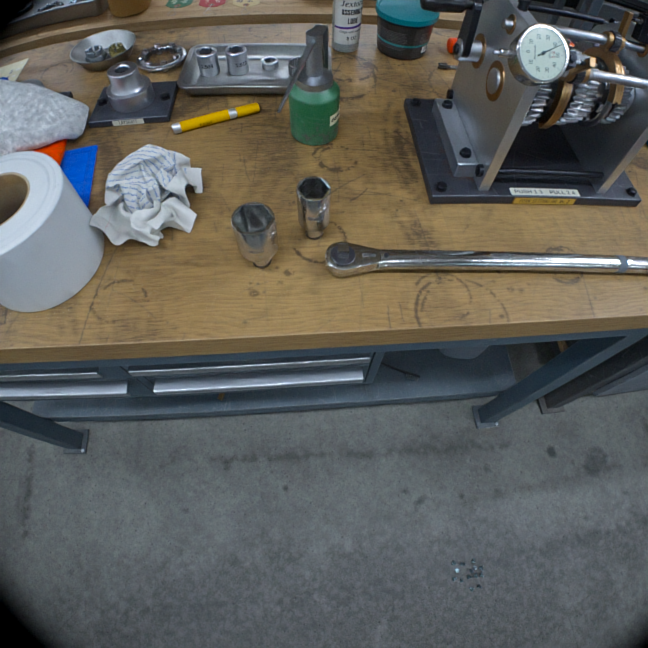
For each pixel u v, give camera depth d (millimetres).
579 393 1148
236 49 619
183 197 489
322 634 993
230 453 1205
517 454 1254
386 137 582
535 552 1116
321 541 1107
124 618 967
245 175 529
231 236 479
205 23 766
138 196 474
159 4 781
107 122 558
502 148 457
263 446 1221
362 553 1098
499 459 1244
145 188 480
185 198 475
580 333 501
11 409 867
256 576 1052
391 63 683
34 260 359
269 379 695
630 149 463
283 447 1224
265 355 472
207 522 1109
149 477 1153
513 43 346
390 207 517
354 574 1070
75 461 1154
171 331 416
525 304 460
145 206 467
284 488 1168
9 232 338
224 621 991
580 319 456
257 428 1246
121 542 1061
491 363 1160
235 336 418
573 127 570
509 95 417
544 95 415
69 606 961
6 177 374
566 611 1037
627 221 539
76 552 1034
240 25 726
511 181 533
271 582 1047
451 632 1008
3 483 1097
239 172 531
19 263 349
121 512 1100
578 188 539
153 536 1078
